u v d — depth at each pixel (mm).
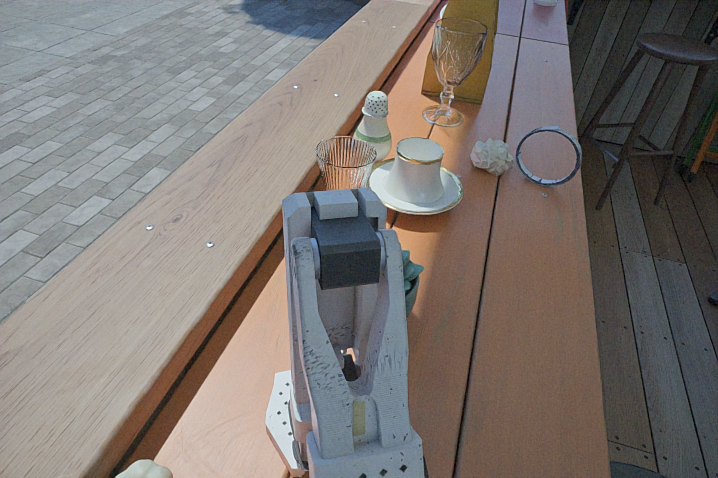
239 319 507
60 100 2860
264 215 563
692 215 2406
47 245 1925
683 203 2484
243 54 3621
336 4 4795
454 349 497
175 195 580
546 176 769
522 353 500
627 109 2781
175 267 489
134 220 540
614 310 1870
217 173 622
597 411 454
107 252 498
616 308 1879
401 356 235
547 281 585
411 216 664
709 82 2576
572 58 2708
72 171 2324
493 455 415
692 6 2400
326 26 4264
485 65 908
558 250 631
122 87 3048
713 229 2327
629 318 1844
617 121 2837
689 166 2785
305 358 225
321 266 223
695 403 1577
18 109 2751
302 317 223
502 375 477
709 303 1938
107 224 2048
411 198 651
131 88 3046
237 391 444
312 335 224
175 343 419
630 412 1535
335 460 222
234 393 442
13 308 1679
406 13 1228
